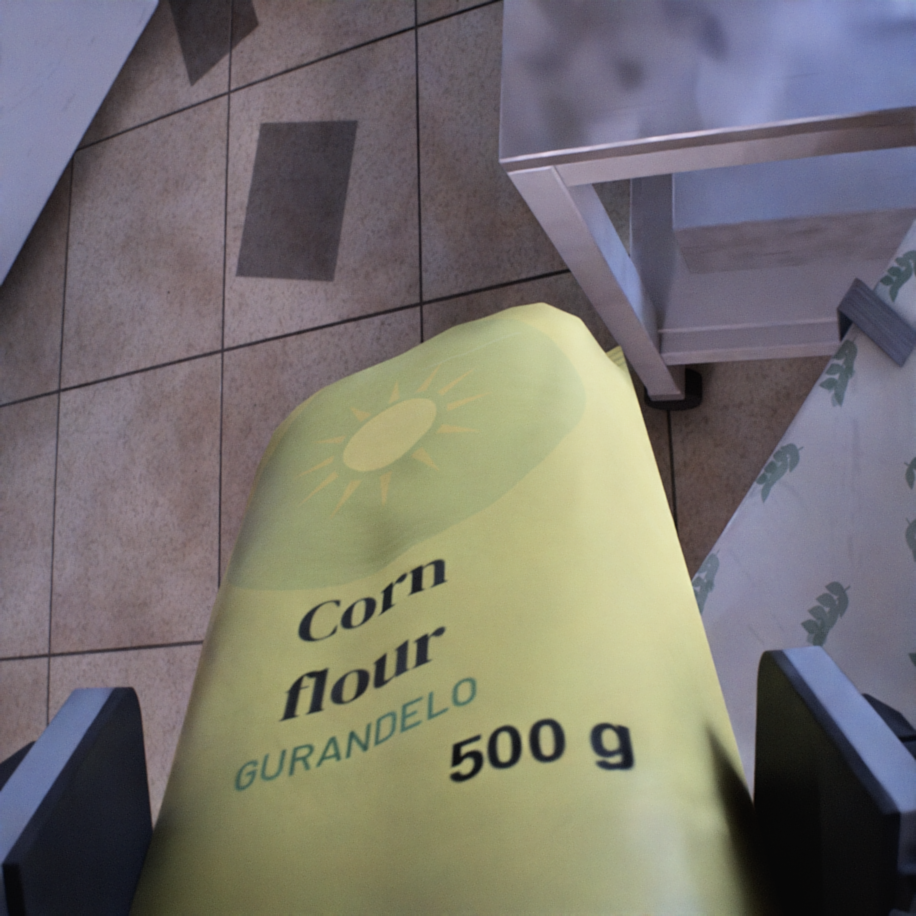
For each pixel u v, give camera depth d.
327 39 1.542
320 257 1.483
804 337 0.995
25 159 1.594
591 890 0.094
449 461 0.158
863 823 0.090
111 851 0.109
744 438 1.208
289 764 0.118
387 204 1.453
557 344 0.182
